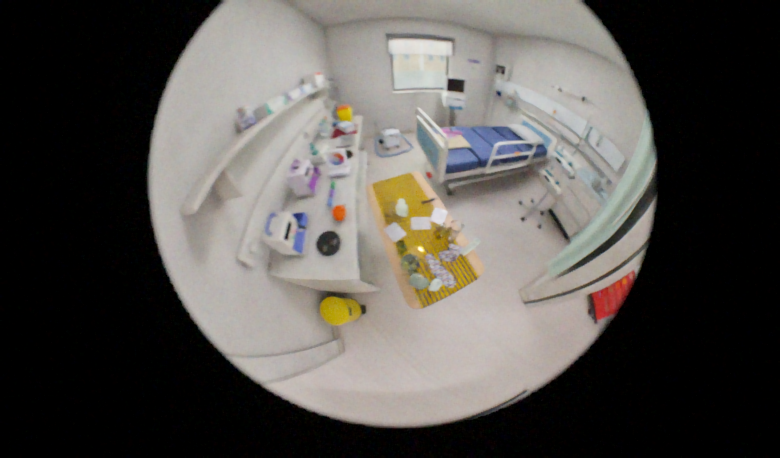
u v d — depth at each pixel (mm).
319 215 763
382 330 830
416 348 680
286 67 786
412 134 3283
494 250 1335
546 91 1422
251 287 308
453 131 1817
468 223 1631
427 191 931
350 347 657
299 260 555
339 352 552
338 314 689
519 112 2226
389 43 1944
